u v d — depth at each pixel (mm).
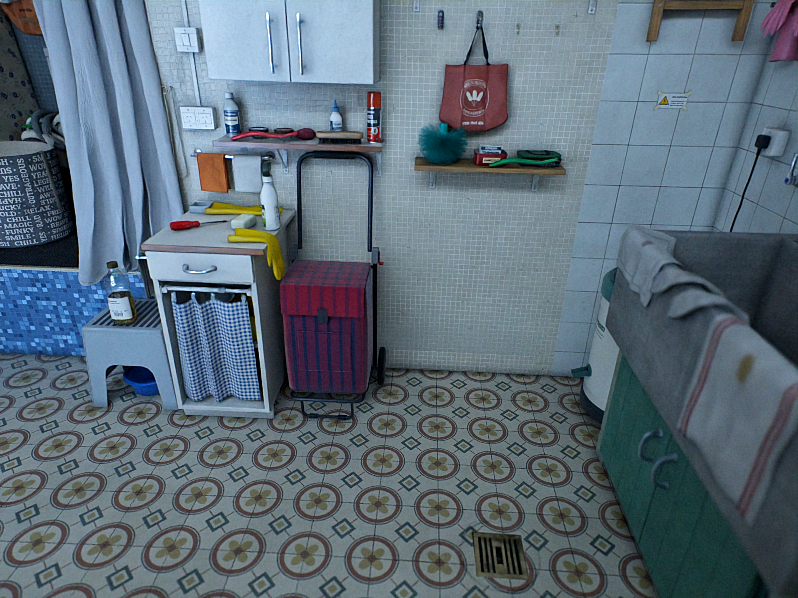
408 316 2353
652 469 1372
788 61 1729
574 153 2009
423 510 1737
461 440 2040
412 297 2311
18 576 1517
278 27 1664
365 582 1508
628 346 1566
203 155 2026
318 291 1884
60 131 2842
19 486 1806
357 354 2003
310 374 2056
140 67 1916
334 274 1963
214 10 1654
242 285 2308
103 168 2062
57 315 2425
